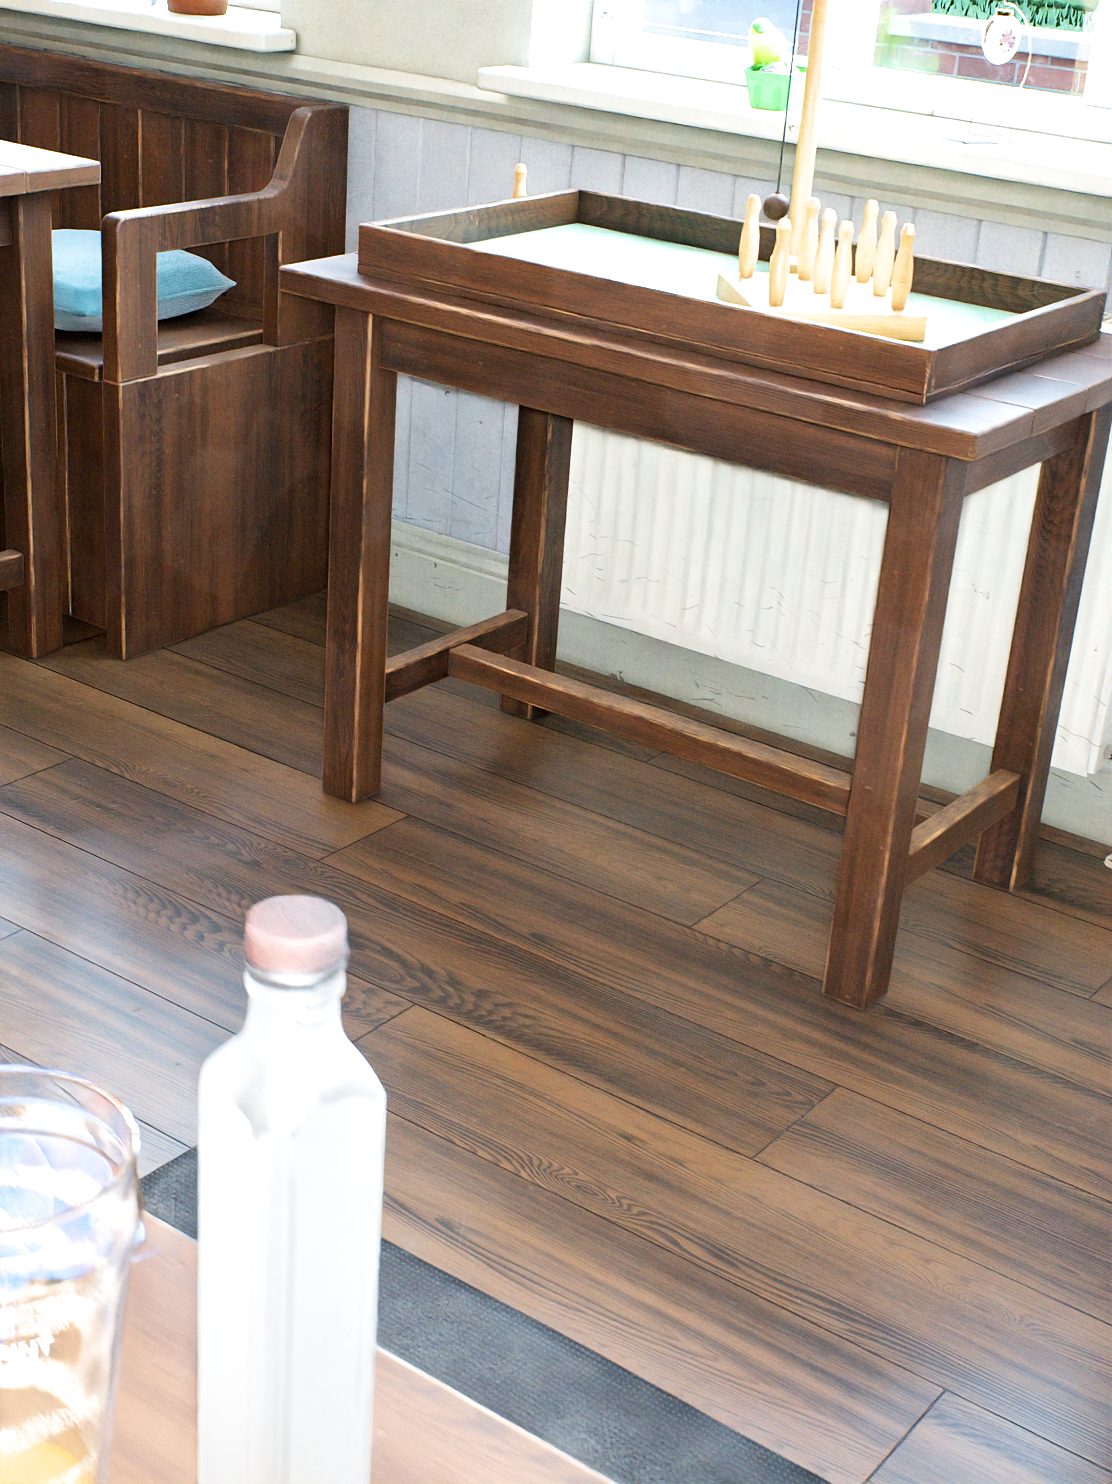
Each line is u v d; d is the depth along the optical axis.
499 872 2.763
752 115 2.886
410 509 3.567
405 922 2.626
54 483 3.224
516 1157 2.194
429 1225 2.082
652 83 3.099
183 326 3.394
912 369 2.222
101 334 3.312
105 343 3.129
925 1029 2.479
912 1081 2.376
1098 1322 2.016
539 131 3.180
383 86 3.310
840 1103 2.326
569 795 2.987
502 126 3.218
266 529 3.494
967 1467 1.828
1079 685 2.828
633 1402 1.869
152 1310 0.809
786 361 2.309
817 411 2.247
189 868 2.715
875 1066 2.399
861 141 2.801
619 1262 2.049
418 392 3.482
